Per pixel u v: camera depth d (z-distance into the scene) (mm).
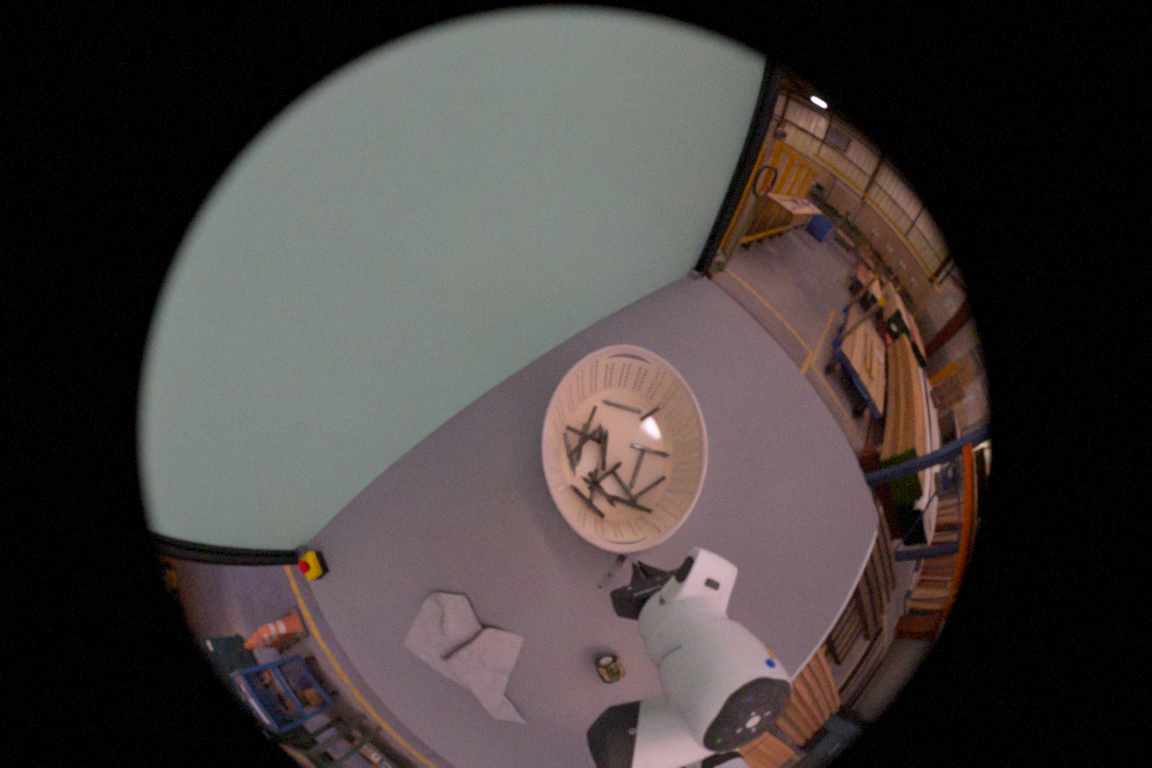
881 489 1016
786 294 1825
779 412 579
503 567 482
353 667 858
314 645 857
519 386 609
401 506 520
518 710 358
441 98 74
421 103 69
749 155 264
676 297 706
